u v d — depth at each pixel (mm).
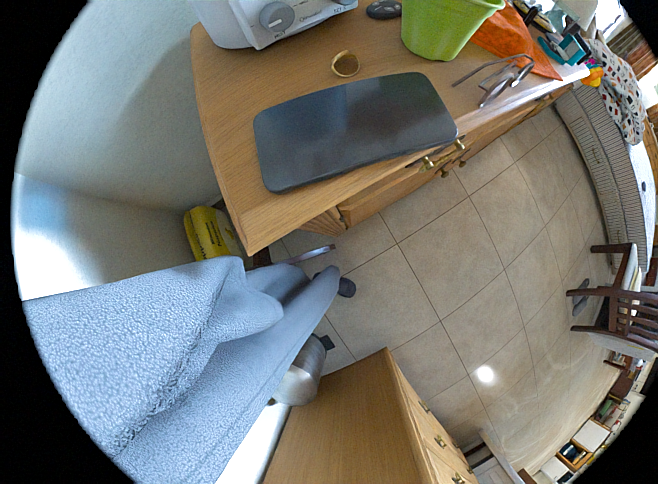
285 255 862
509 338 806
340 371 776
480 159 915
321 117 135
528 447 602
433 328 823
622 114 356
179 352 78
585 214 885
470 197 892
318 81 149
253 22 102
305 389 517
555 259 853
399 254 863
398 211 884
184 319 101
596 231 870
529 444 612
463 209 885
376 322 829
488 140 549
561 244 863
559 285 833
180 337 87
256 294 260
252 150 142
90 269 199
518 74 121
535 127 951
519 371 772
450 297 840
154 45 155
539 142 938
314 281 526
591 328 605
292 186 130
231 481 139
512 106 156
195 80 159
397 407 425
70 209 161
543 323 807
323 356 736
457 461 348
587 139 772
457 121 145
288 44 156
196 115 386
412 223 878
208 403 94
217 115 146
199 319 113
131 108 221
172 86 267
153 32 130
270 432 421
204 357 128
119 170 304
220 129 144
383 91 138
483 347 805
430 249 865
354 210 377
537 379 752
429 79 150
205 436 66
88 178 214
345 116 135
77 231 180
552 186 904
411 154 147
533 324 810
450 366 796
